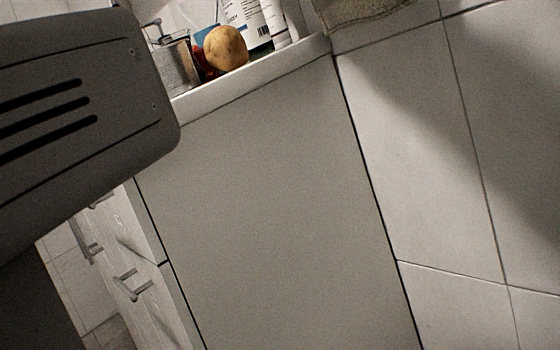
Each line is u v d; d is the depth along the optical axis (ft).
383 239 3.021
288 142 2.604
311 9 2.782
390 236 3.037
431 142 2.438
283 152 2.586
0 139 0.535
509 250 2.304
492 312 2.566
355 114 2.833
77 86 0.663
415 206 2.730
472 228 2.446
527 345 2.440
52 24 0.655
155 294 2.581
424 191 2.622
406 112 2.494
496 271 2.427
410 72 2.366
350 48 2.645
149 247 2.178
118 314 7.943
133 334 4.817
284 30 2.710
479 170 2.271
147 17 4.929
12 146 0.548
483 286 2.547
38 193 0.573
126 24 0.799
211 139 2.344
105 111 0.703
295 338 2.641
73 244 7.610
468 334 2.802
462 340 2.869
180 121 2.240
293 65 2.602
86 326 7.727
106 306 7.906
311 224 2.699
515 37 1.853
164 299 2.406
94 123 0.677
